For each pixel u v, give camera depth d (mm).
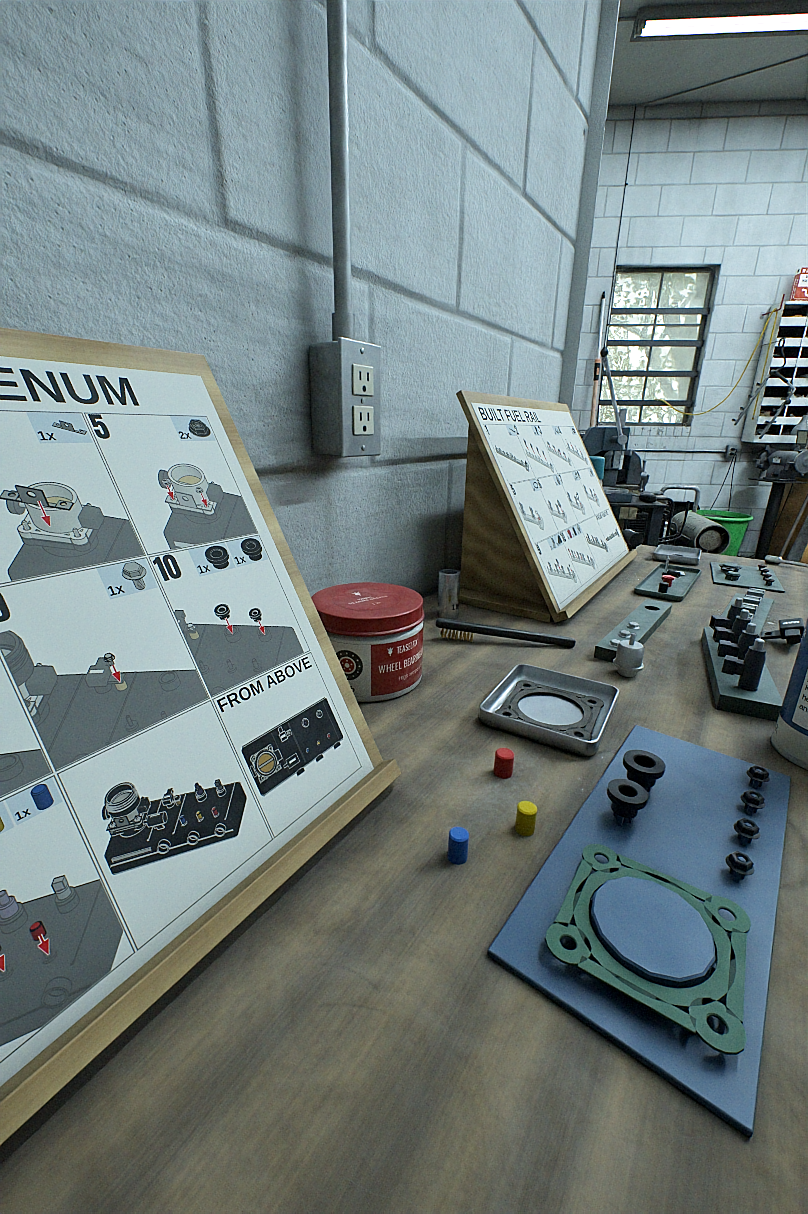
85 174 339
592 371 4375
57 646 241
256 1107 194
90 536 267
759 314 4139
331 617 460
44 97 312
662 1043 212
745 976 239
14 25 295
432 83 597
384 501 680
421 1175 177
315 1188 174
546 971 240
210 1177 176
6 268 313
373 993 233
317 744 332
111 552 273
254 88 420
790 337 4161
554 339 1057
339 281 502
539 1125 190
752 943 254
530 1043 215
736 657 488
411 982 238
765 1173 179
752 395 4308
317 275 513
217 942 242
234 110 410
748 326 4172
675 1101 197
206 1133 187
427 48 579
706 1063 206
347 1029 219
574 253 1054
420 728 439
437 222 656
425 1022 222
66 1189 172
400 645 469
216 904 256
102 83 335
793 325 3976
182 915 245
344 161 471
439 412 749
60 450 270
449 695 494
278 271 474
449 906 276
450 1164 180
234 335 450
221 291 431
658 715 464
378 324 602
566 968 241
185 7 366
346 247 493
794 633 597
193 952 233
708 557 1048
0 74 294
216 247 420
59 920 211
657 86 3572
